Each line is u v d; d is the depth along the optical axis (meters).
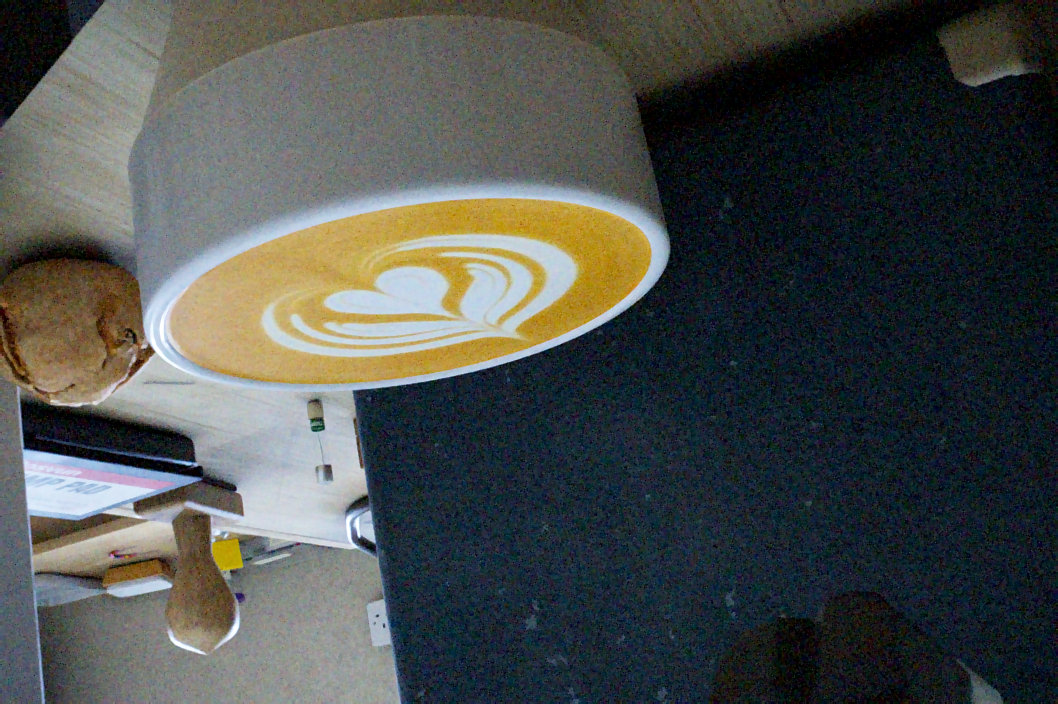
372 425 0.336
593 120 0.209
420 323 0.243
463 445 0.325
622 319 0.315
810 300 0.299
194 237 0.199
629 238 0.223
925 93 0.299
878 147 0.300
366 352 0.253
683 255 0.313
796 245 0.303
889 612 0.098
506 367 0.325
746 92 0.340
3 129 0.290
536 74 0.204
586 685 0.300
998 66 0.293
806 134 0.307
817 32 0.318
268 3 0.206
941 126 0.296
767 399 0.298
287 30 0.201
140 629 2.974
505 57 0.202
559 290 0.240
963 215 0.289
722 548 0.294
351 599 2.784
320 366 0.255
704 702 0.289
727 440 0.299
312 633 2.803
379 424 0.335
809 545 0.287
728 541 0.294
